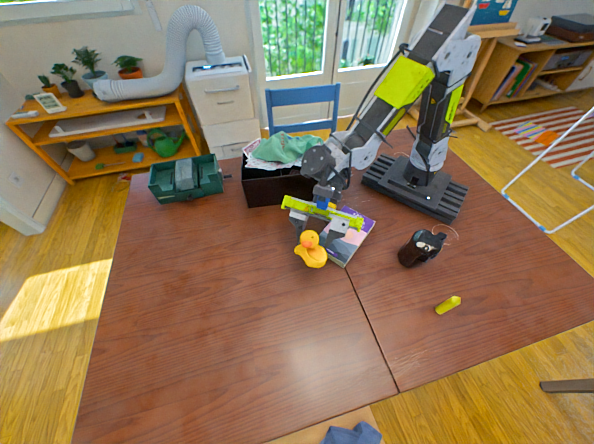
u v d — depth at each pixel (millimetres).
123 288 593
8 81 1595
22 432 969
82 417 437
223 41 1749
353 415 652
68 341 1185
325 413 438
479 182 815
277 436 419
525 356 1122
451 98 478
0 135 1464
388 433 960
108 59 1652
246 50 1832
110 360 495
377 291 581
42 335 1203
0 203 1374
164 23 1585
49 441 952
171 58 1485
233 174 854
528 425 967
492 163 2006
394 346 506
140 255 651
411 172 708
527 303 558
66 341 1185
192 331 529
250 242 674
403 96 415
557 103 2647
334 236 506
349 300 568
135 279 607
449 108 500
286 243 670
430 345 506
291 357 496
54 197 1758
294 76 2039
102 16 1478
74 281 1385
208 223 718
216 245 669
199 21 1426
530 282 590
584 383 880
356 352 500
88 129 1647
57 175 1831
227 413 440
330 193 425
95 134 1640
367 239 676
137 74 1589
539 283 588
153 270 623
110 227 1629
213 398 454
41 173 1704
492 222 708
